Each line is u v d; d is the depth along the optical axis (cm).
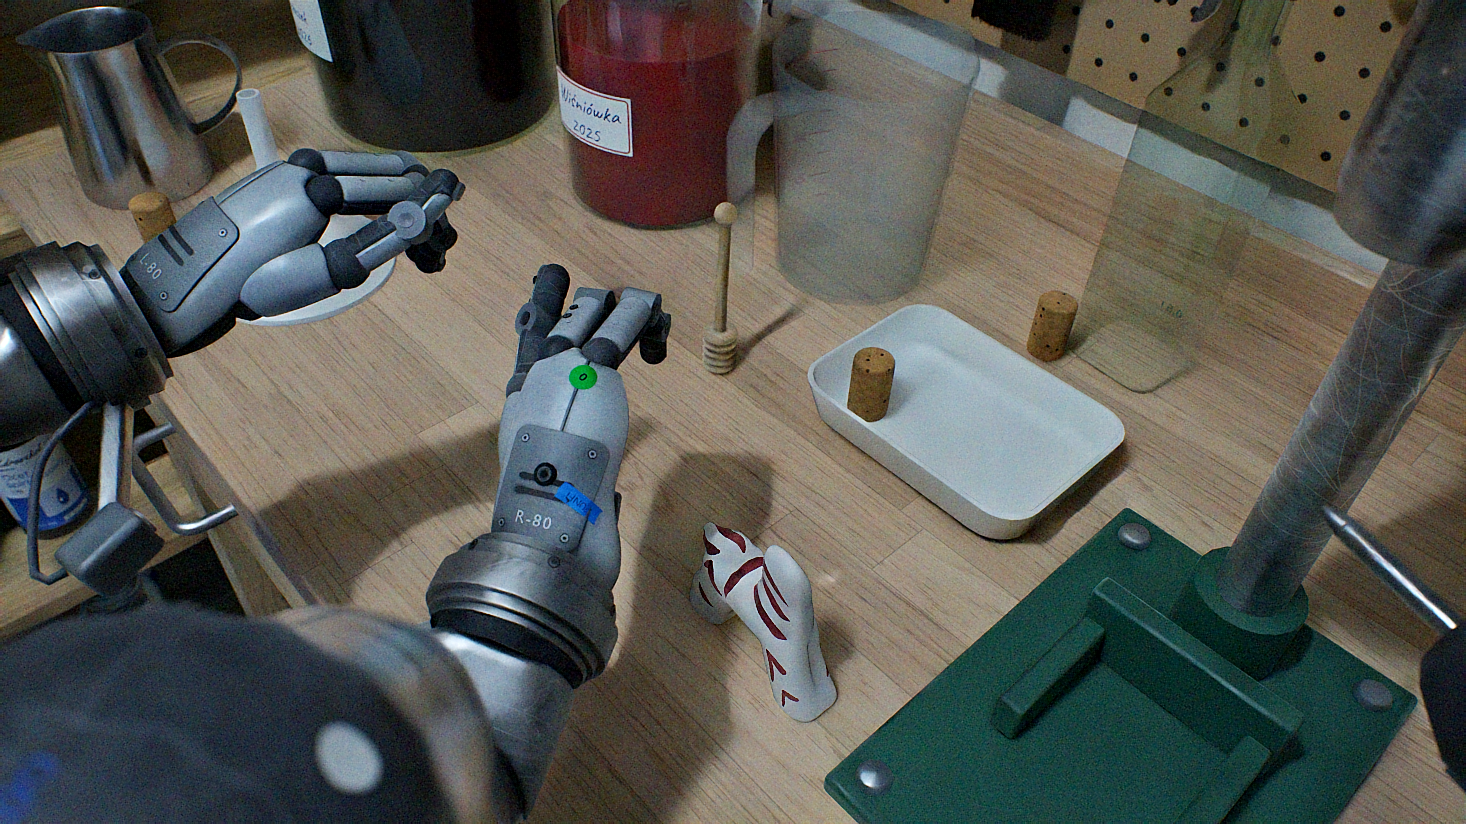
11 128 90.5
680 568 52.4
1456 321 34.2
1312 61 58.3
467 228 73.0
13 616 97.6
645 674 48.0
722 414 60.4
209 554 149.6
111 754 10.2
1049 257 72.6
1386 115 24.4
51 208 73.3
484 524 54.1
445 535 53.5
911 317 63.6
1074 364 64.5
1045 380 59.4
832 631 50.0
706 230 73.7
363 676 13.1
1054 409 59.6
